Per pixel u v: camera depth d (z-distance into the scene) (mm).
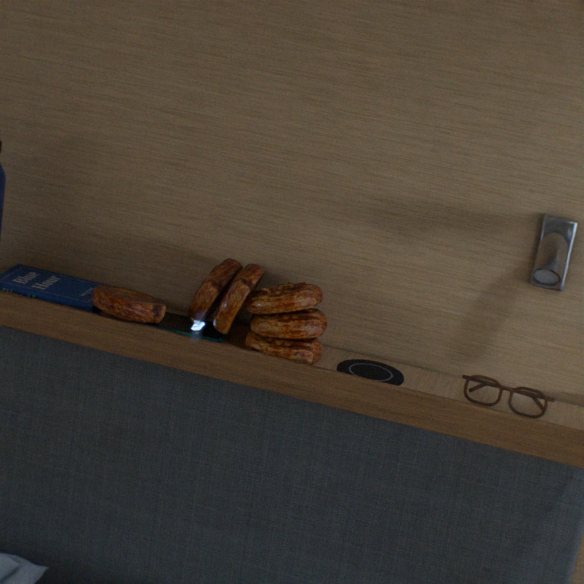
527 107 2055
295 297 2102
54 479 2370
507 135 2073
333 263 2189
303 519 2276
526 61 2039
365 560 2268
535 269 1994
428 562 2242
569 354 2136
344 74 2108
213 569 2340
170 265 2257
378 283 2180
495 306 2144
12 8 2209
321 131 2140
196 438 2285
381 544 2254
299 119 2143
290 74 2128
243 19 2124
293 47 2117
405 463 2208
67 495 2372
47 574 2422
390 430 2199
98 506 2363
